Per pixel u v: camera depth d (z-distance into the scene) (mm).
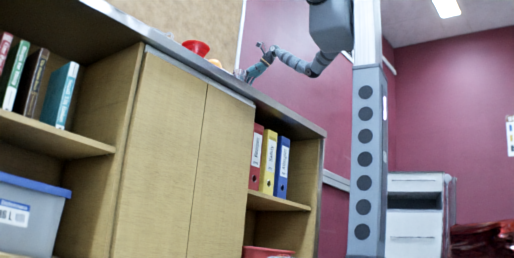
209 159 1561
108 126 1363
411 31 4419
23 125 1076
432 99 4352
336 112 3390
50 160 1466
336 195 3240
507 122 3736
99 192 1289
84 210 1321
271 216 2318
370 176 1246
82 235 1290
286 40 2906
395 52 4802
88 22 1283
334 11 1436
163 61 1433
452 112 4164
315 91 3149
